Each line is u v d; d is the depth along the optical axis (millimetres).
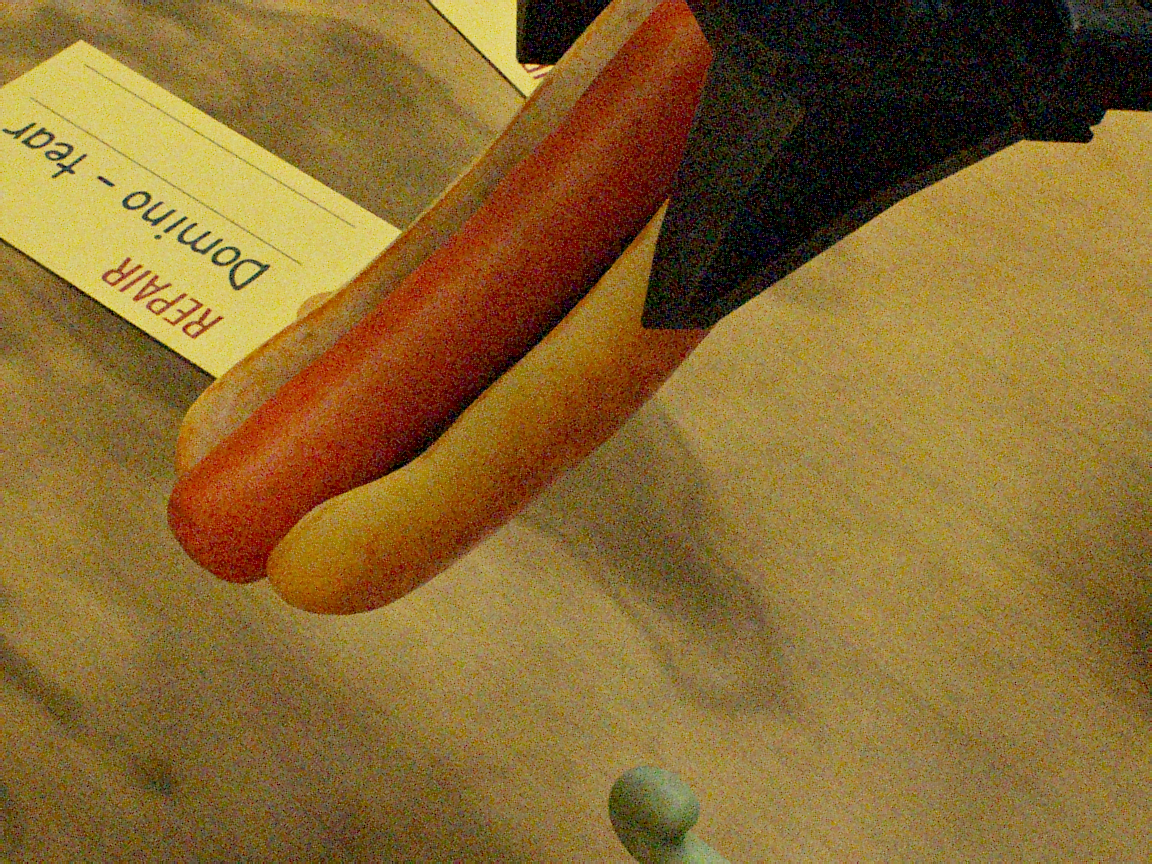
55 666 523
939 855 503
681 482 565
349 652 529
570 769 512
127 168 624
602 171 412
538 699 523
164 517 551
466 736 516
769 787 511
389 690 523
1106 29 311
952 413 584
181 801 502
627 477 566
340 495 399
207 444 420
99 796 502
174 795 503
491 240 411
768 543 555
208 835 497
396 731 516
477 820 503
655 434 575
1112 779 517
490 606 539
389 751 513
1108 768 519
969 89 336
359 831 500
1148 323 607
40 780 504
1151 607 548
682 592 544
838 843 503
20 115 635
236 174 624
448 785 508
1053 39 321
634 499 561
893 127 381
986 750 520
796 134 376
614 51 430
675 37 412
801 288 609
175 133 633
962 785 514
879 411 583
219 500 403
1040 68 315
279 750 512
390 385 407
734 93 358
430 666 528
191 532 404
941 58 331
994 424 582
